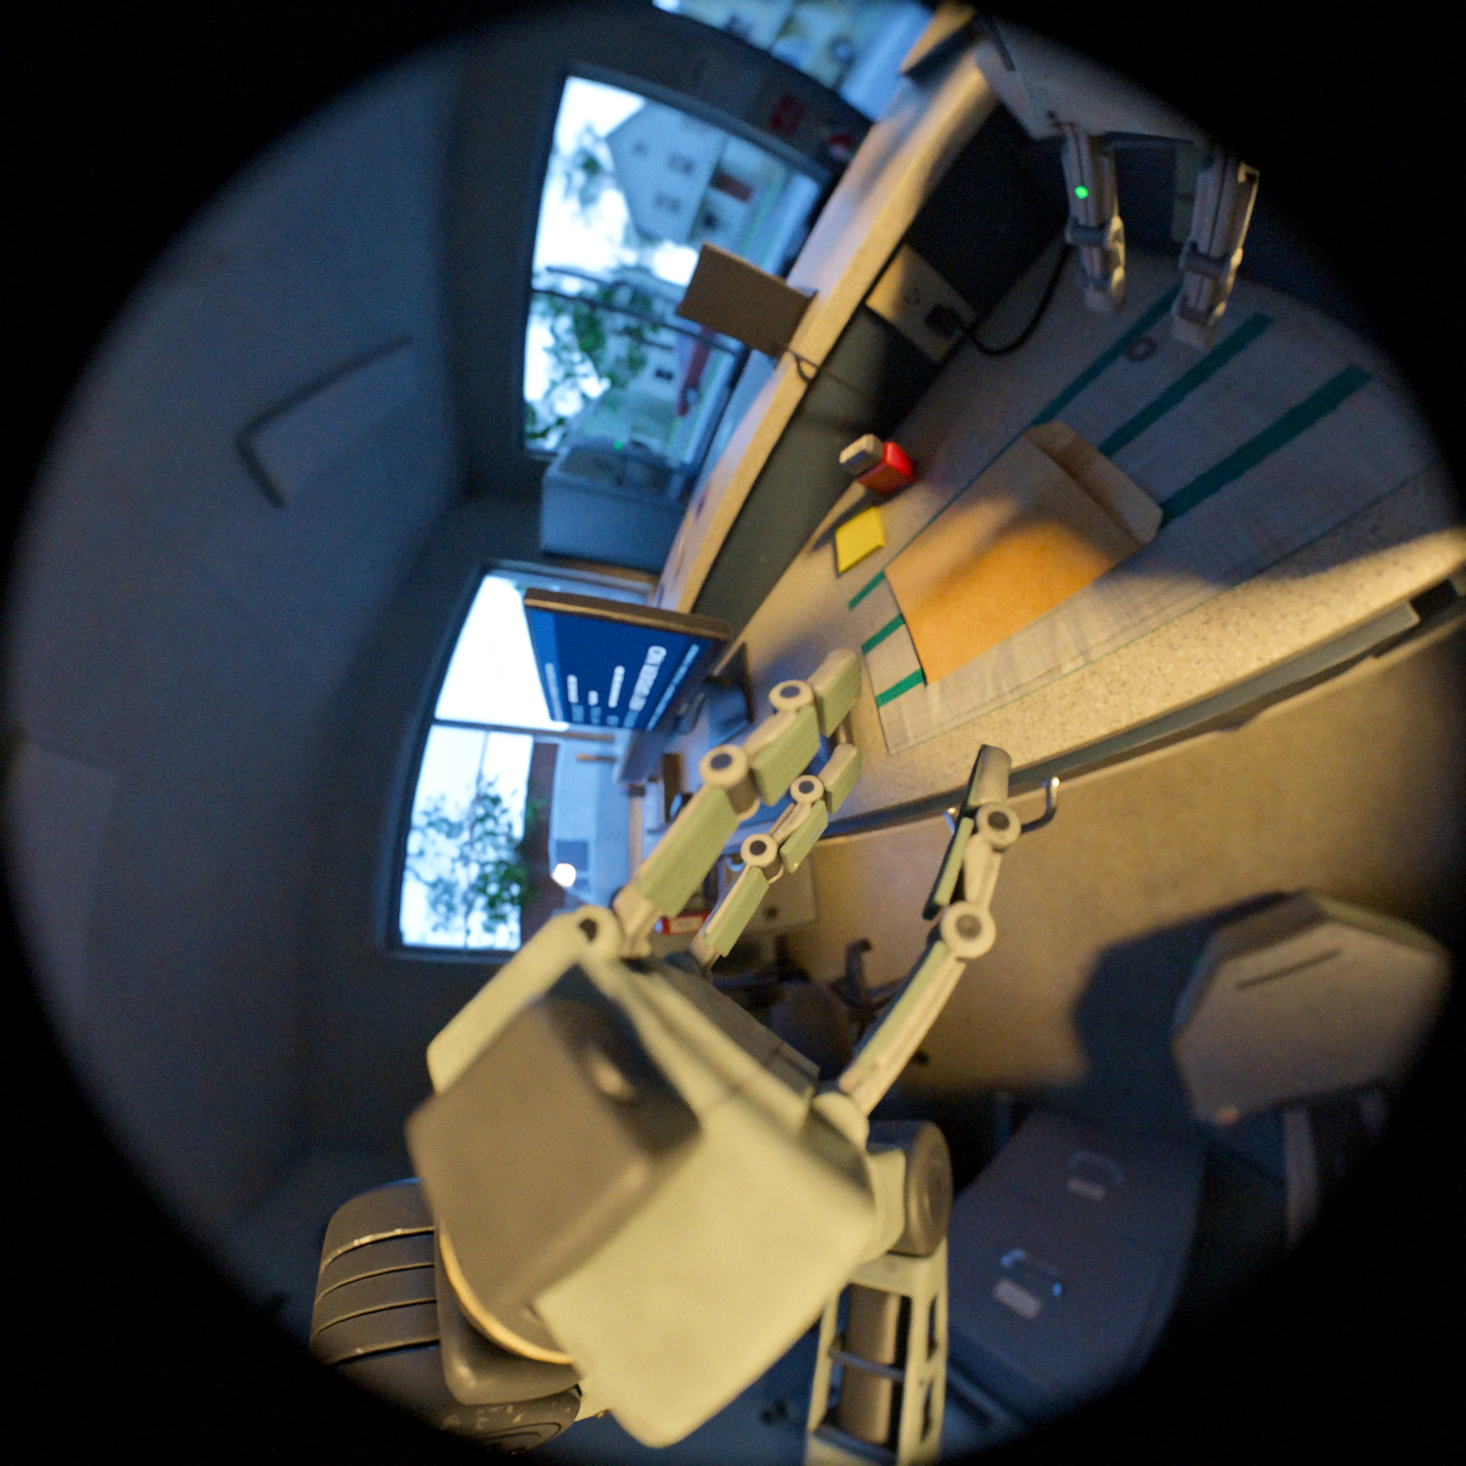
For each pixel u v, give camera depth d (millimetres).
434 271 663
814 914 1679
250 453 381
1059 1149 370
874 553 378
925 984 64
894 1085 1011
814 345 240
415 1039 907
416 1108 756
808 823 137
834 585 452
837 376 282
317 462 649
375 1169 481
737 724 688
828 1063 840
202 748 445
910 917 1180
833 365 270
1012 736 223
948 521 274
